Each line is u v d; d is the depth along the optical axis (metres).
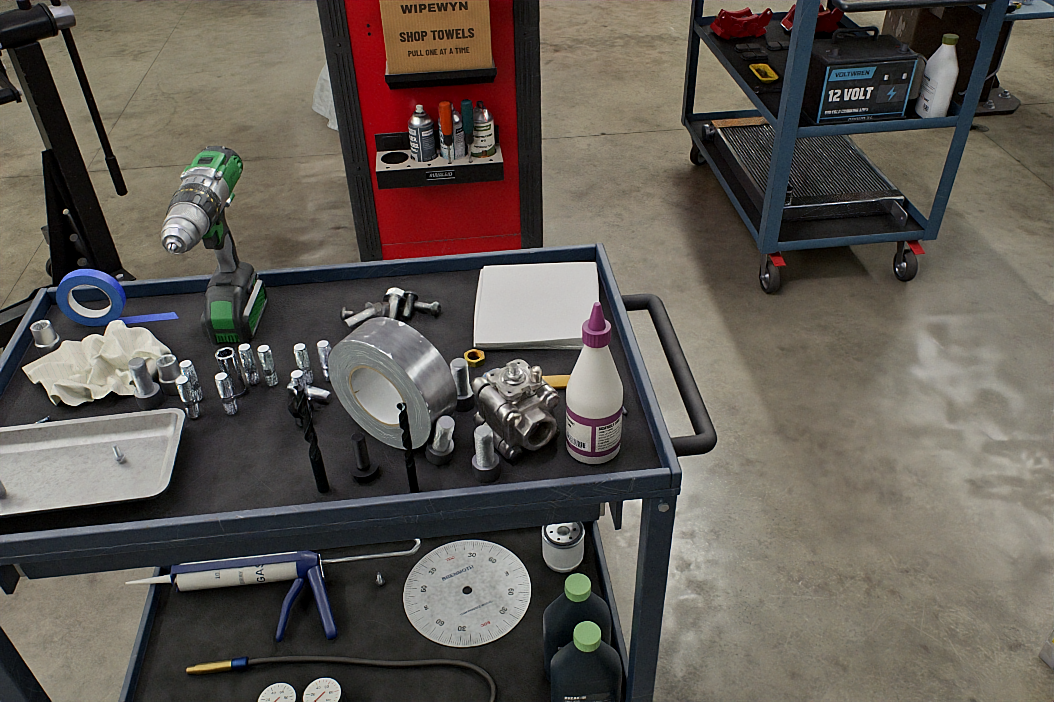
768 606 1.837
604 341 0.892
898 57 2.339
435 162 2.289
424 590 1.563
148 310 1.238
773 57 2.871
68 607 1.875
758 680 1.705
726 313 2.657
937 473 2.122
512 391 0.951
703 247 2.957
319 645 1.482
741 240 2.986
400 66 2.080
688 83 3.277
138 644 1.467
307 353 1.076
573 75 4.206
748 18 2.980
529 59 2.236
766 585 1.878
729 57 2.880
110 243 2.528
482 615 1.519
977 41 3.626
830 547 1.954
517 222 2.536
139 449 1.002
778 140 2.403
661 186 3.304
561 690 1.273
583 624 1.242
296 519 0.913
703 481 2.119
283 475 0.979
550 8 5.023
